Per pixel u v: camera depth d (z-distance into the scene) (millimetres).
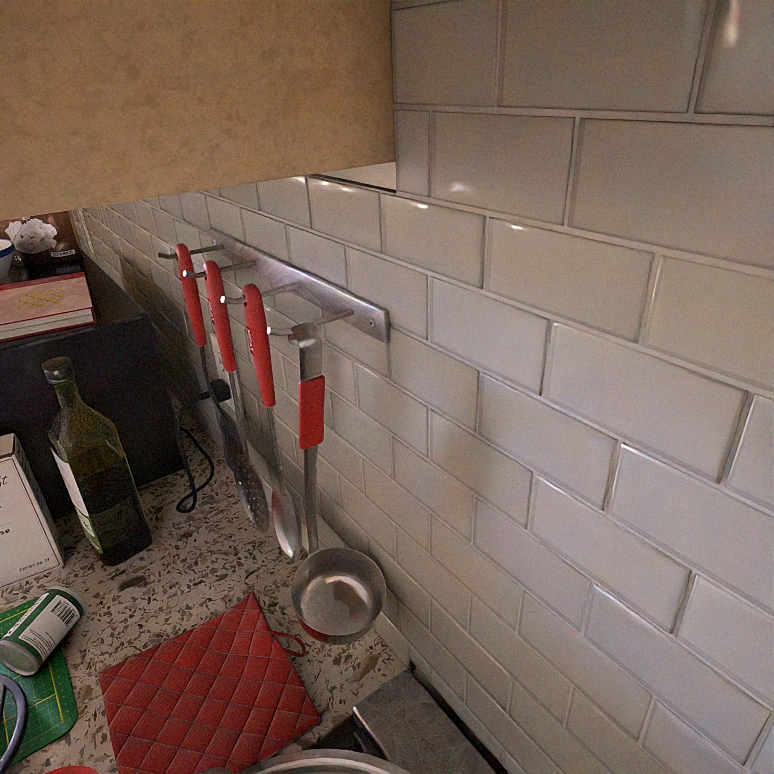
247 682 631
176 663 653
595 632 361
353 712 586
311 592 608
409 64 333
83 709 618
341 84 333
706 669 299
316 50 317
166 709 608
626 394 285
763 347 226
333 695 621
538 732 456
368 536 612
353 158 356
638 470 293
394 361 453
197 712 604
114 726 590
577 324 298
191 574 780
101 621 718
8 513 730
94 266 1053
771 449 236
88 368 811
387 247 410
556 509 354
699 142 220
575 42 248
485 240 332
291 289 527
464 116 312
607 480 313
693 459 266
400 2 326
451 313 376
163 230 873
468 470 418
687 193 230
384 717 576
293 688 619
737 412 242
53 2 244
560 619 389
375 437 521
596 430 309
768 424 233
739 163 212
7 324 760
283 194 515
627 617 334
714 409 250
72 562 808
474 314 358
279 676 632
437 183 346
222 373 838
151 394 882
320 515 712
